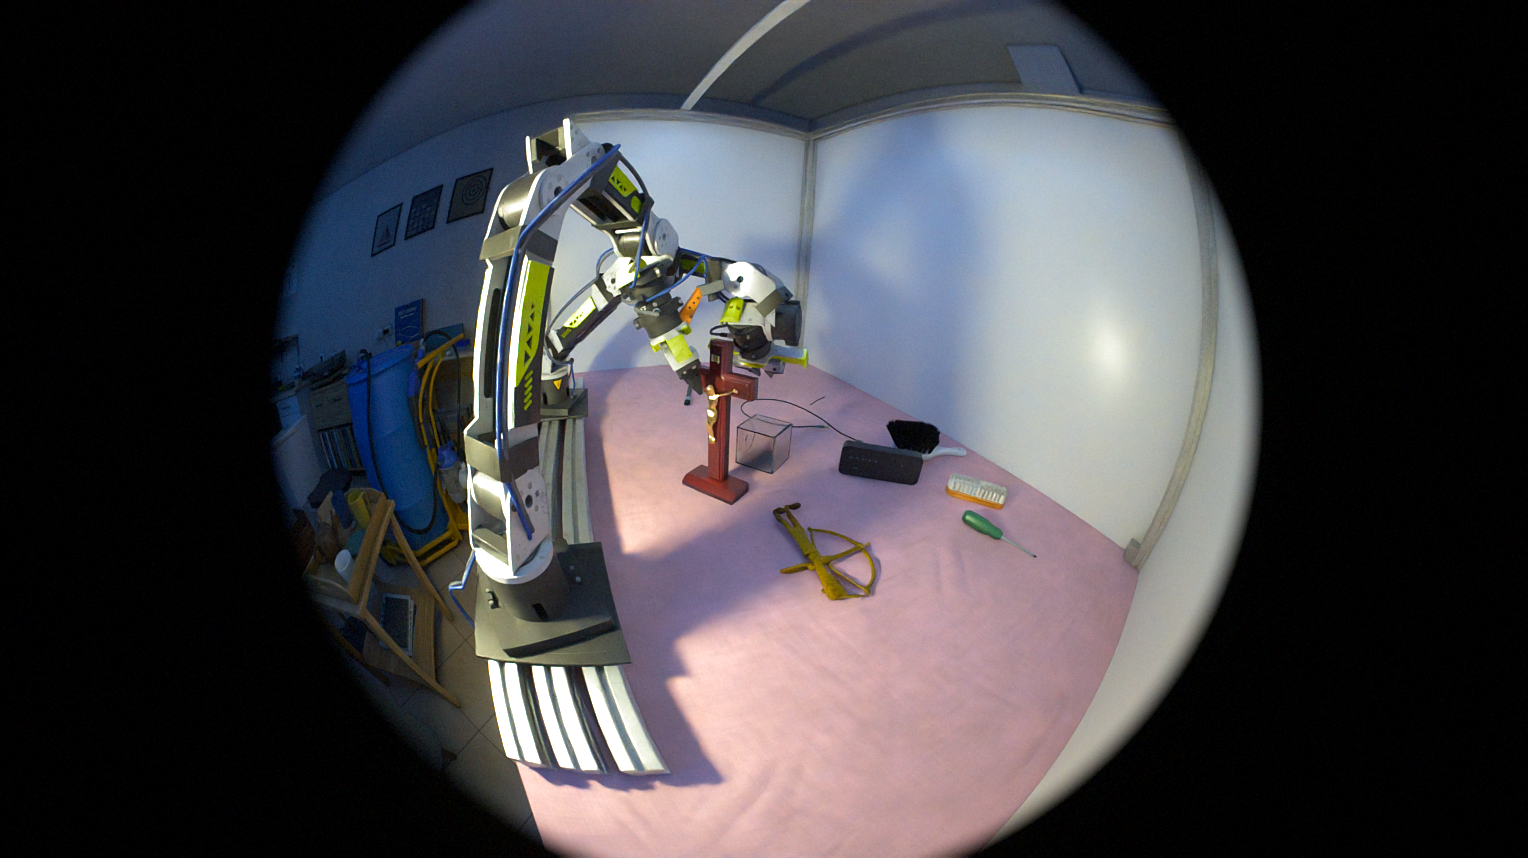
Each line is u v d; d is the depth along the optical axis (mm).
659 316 502
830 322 1329
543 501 278
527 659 204
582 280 1088
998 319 712
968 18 377
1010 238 624
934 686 254
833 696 264
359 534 290
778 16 354
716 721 229
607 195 313
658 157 1030
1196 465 145
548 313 1064
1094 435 484
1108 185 287
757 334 611
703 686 272
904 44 849
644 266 481
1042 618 299
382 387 635
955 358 853
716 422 583
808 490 646
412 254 1213
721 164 1137
